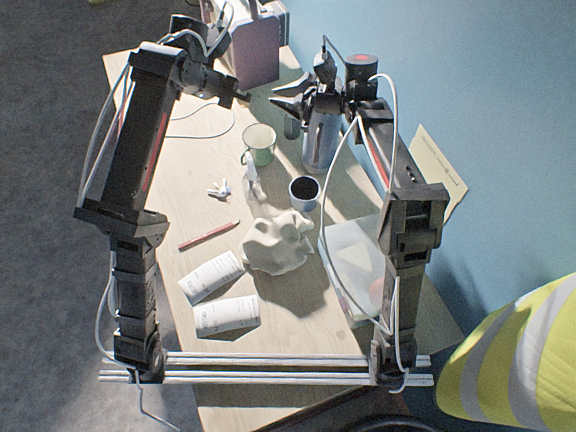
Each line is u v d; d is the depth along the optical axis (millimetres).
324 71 802
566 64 569
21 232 1979
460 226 906
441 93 830
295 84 898
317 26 1273
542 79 610
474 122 768
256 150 1150
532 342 536
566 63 568
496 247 818
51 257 1919
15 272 1877
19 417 1583
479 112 749
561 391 480
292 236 1033
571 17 543
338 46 1183
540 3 577
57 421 1580
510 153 711
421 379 912
